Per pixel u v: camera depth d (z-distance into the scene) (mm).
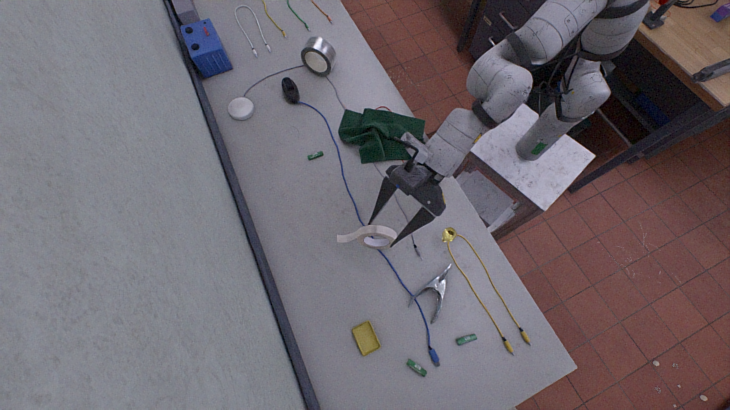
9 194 216
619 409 1361
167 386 281
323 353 709
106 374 227
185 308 363
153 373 271
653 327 1486
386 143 909
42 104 285
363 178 874
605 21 563
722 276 1578
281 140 918
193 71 947
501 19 1667
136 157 408
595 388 1390
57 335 205
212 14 1108
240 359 443
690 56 1052
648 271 1584
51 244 230
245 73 1011
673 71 1057
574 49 1792
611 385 1396
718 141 1874
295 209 838
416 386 686
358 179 873
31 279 205
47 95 297
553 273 1575
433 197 554
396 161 895
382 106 962
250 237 757
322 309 744
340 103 970
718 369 1424
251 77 1005
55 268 225
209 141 823
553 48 445
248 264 678
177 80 782
